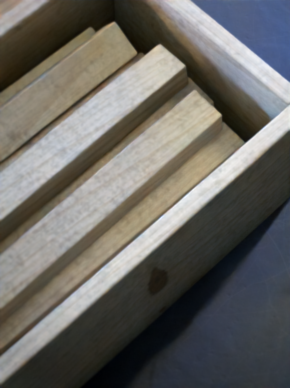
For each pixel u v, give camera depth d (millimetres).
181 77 563
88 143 536
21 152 547
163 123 546
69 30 599
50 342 475
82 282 520
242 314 575
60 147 534
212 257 573
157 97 557
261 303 579
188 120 549
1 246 523
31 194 521
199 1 674
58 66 557
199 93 572
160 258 511
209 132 553
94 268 522
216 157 555
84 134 538
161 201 541
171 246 512
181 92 570
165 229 503
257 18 670
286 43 662
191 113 551
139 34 614
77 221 519
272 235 598
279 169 561
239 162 522
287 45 661
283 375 559
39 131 551
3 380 464
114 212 526
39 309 510
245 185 536
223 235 563
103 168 532
